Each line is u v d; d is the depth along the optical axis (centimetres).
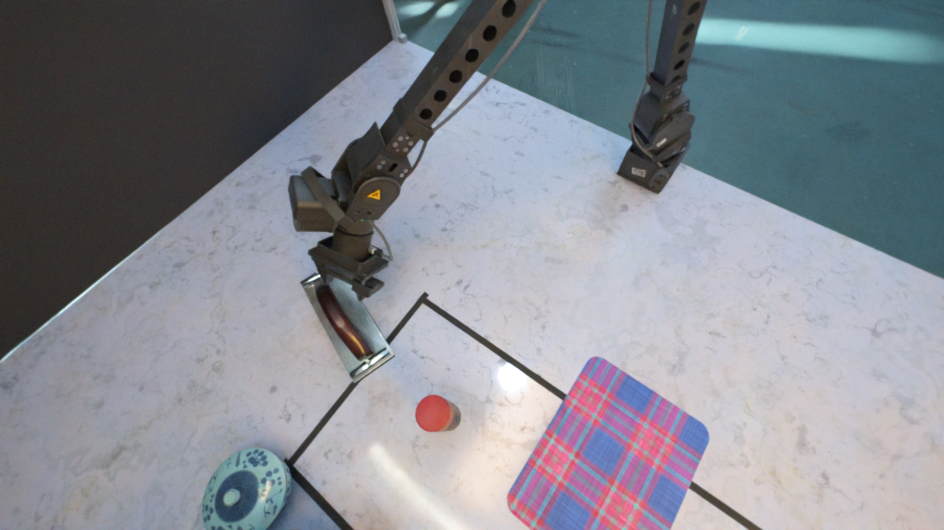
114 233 68.9
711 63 199.5
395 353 61.8
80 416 60.2
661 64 50.8
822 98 184.2
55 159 57.2
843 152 169.3
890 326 59.2
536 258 67.9
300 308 66.3
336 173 48.3
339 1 80.7
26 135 53.4
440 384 59.2
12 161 53.6
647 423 54.9
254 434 57.5
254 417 58.6
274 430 57.6
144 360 63.7
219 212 76.6
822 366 57.2
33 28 48.9
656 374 58.0
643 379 57.8
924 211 154.1
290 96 83.0
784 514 49.4
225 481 48.0
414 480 53.5
